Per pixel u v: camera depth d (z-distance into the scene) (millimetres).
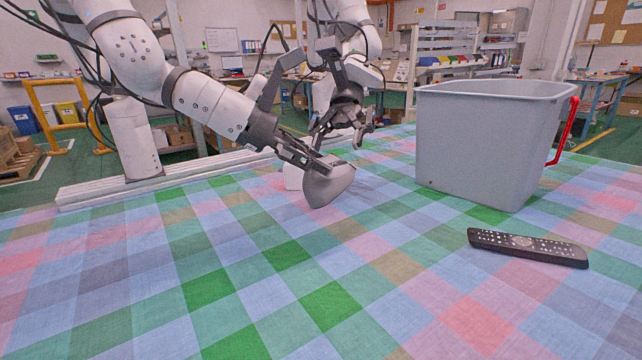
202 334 403
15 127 5693
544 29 3089
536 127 563
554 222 623
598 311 414
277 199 768
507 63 3188
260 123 459
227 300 457
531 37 3200
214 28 7114
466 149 676
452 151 704
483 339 381
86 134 5458
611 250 533
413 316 417
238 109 445
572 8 2888
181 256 562
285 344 384
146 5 6249
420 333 392
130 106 747
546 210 669
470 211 677
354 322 412
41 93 5752
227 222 671
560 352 361
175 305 452
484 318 410
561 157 975
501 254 534
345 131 1237
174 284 494
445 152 719
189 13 6736
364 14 703
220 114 439
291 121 5858
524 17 6420
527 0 6369
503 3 6752
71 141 5016
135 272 525
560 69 3190
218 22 7134
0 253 592
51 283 507
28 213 746
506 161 621
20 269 544
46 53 5618
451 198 739
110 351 384
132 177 813
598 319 402
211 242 601
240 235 621
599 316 406
